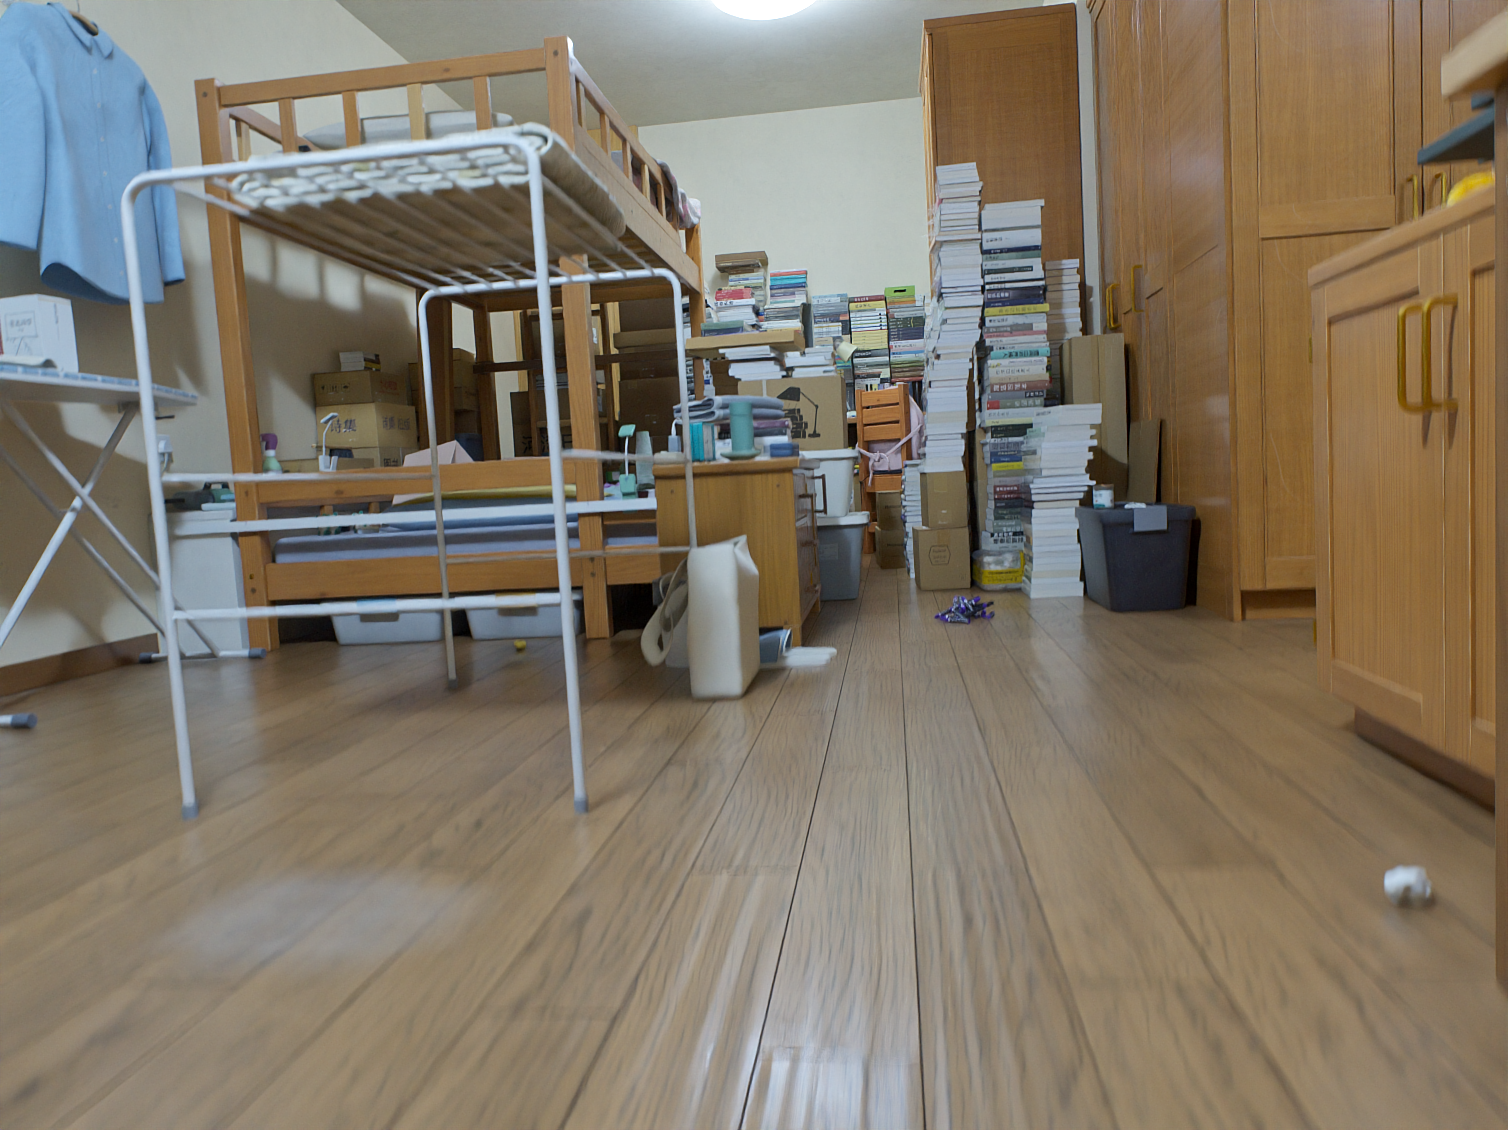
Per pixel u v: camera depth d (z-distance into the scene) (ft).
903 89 20.130
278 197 5.521
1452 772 4.474
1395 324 4.486
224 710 7.821
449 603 4.847
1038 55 14.166
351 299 15.281
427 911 3.798
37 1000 3.275
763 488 9.006
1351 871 3.669
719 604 7.133
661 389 17.382
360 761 6.046
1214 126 9.043
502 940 3.514
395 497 13.017
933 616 10.564
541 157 5.304
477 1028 2.945
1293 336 8.831
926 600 11.874
